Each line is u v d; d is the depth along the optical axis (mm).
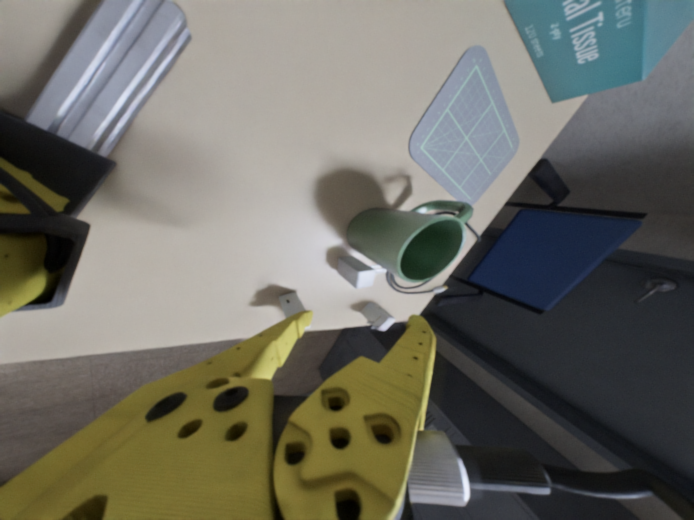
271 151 147
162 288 165
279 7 111
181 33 94
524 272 693
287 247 197
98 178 100
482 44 173
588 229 583
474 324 1305
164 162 125
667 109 349
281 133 144
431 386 978
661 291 781
